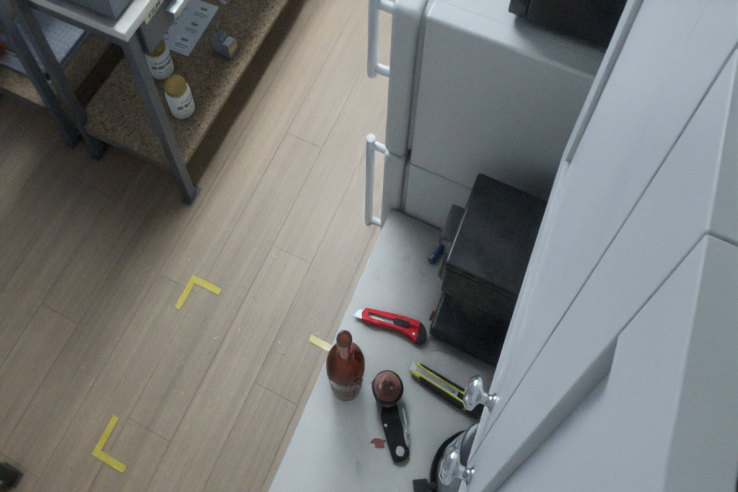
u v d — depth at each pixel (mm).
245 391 2241
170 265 2463
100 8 1794
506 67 1034
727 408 157
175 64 2650
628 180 328
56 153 2700
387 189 1469
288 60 2923
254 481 2108
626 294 248
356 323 1386
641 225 263
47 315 2374
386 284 1427
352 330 1379
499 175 1246
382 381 1258
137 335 2337
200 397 2233
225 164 2670
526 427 386
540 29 1016
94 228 2538
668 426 157
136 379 2264
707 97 225
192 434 2177
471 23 1023
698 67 255
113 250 2493
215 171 2655
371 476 1246
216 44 2633
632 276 248
